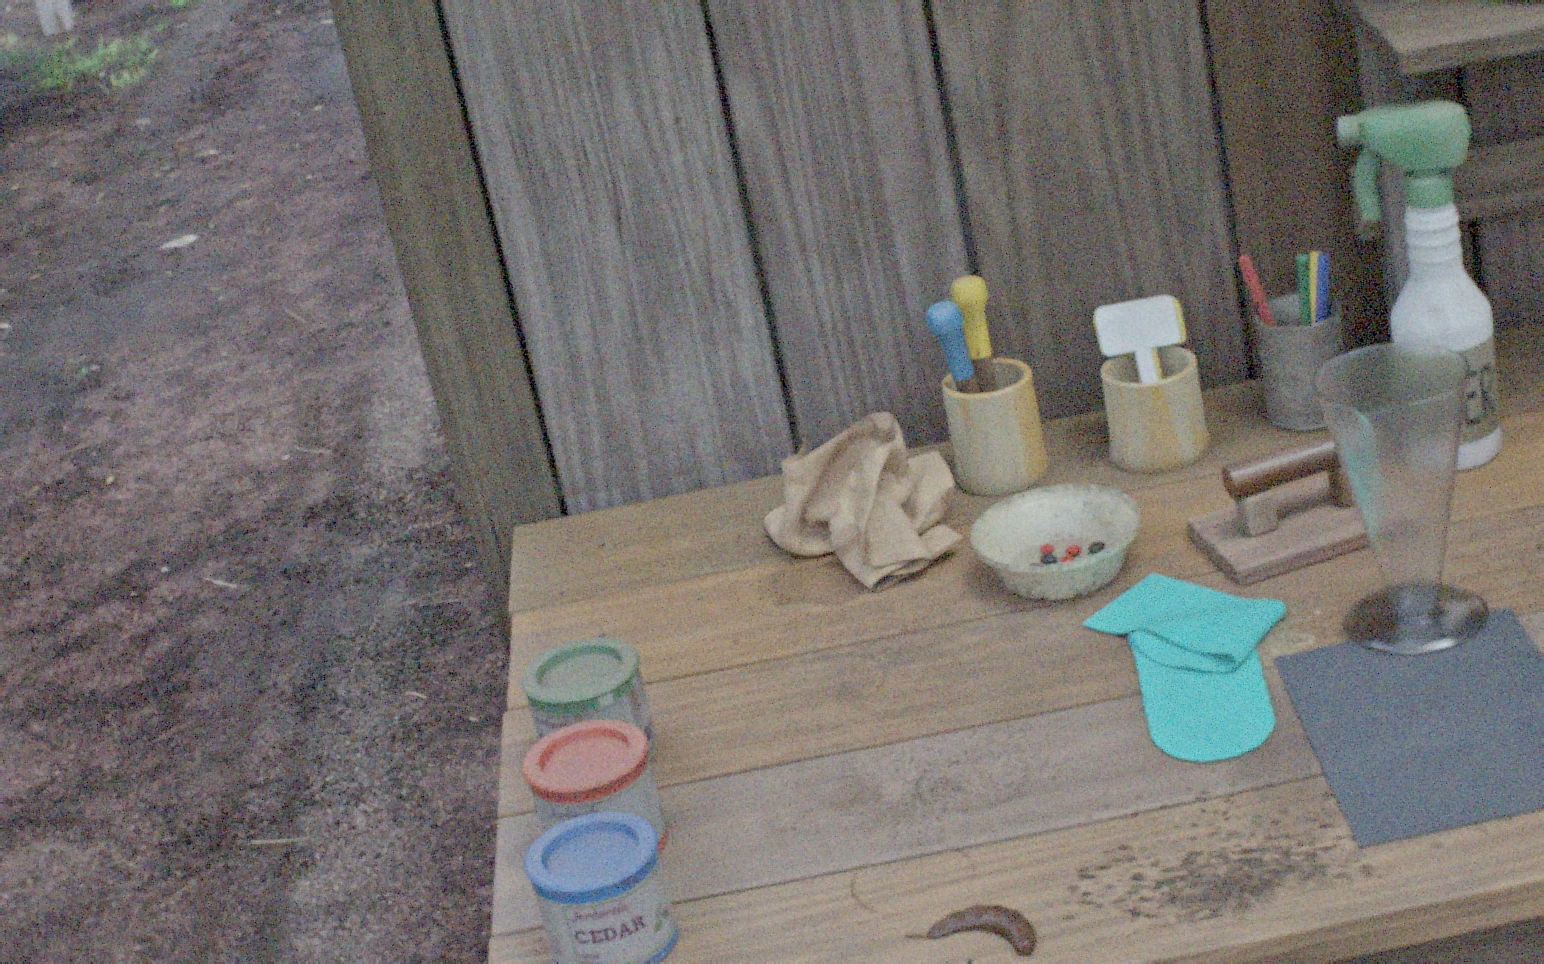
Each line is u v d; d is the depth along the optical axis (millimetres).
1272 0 2085
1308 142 2136
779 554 2079
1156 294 2185
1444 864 1549
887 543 1991
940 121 2113
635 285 2158
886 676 1878
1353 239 2174
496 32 2063
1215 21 2090
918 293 2173
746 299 2168
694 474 2231
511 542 2244
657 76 2085
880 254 2157
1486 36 1865
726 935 1631
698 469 2229
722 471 2231
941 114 2112
